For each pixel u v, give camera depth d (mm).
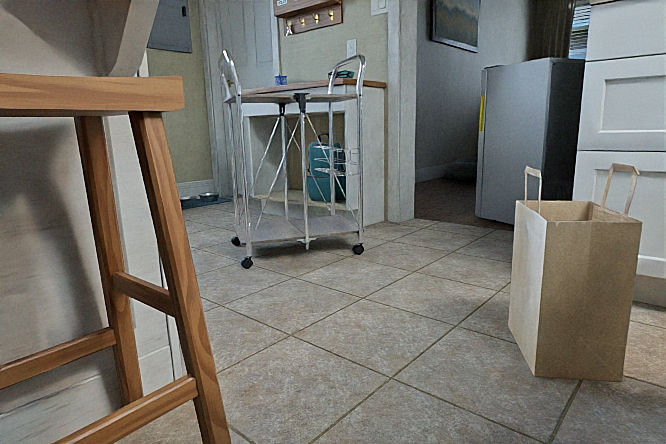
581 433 779
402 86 2360
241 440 784
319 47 2676
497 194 2405
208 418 635
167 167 578
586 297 907
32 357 689
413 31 2377
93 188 698
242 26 3295
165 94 558
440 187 3884
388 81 2377
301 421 830
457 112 4787
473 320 1238
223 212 2965
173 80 565
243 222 2628
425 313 1292
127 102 522
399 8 2264
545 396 887
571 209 1104
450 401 879
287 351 1093
